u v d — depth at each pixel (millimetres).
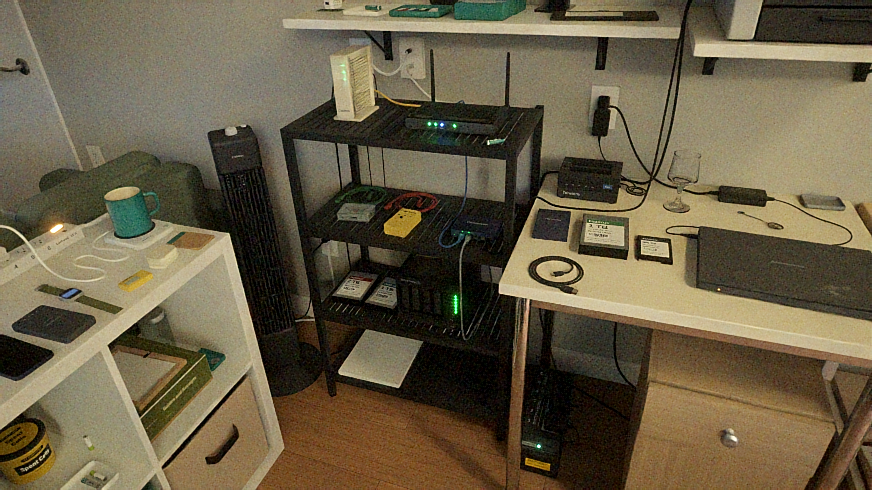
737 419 1122
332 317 1697
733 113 1365
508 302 1435
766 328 974
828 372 1536
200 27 1776
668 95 1332
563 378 1745
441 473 1620
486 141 1256
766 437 1117
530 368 1974
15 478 1170
